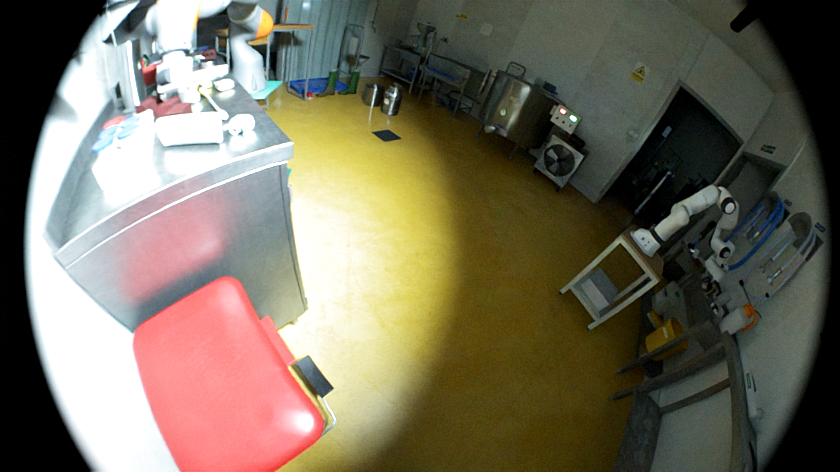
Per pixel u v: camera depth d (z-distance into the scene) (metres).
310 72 3.215
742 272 0.919
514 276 1.681
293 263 0.705
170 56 0.281
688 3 0.856
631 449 0.749
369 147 2.224
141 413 0.220
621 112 2.414
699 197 0.865
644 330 1.425
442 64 3.167
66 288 0.128
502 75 2.466
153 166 0.277
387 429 0.867
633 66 1.989
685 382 0.965
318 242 1.375
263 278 0.626
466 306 1.403
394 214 1.719
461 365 1.159
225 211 0.405
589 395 1.202
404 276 1.412
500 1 2.596
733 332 0.698
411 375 1.059
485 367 1.184
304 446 0.315
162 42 0.238
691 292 1.095
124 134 0.197
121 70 0.236
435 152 2.533
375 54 3.805
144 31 0.620
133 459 0.116
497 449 0.906
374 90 2.785
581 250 2.215
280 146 0.418
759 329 0.558
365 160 2.059
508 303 1.508
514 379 1.177
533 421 1.035
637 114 2.271
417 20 3.608
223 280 0.446
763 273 0.670
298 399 0.361
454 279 1.506
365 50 3.598
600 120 2.669
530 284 1.678
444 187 2.130
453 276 1.519
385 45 3.636
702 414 0.656
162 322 0.321
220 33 1.304
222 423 0.271
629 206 4.050
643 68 1.907
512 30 2.779
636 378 1.371
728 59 0.952
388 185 1.915
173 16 0.211
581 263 2.068
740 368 0.455
